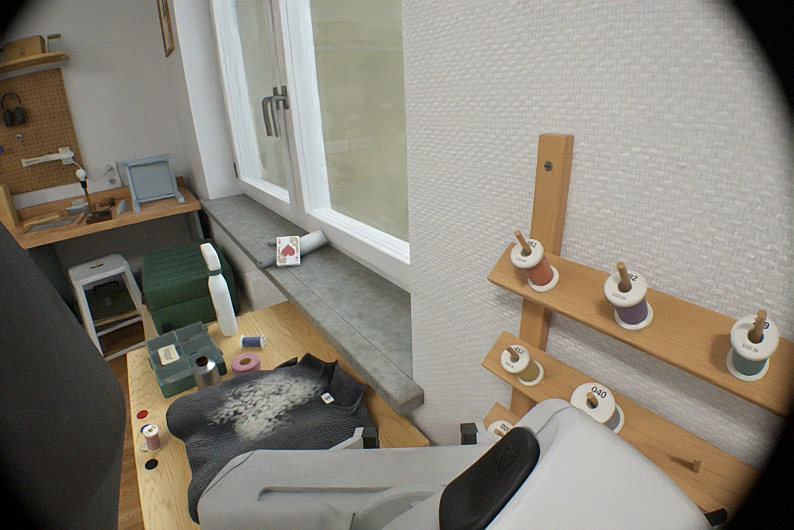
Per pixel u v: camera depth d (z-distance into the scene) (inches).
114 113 84.22
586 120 10.99
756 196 7.80
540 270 11.34
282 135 49.48
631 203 10.55
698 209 9.05
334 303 34.30
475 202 15.80
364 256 39.05
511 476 3.16
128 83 83.84
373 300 34.38
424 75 16.24
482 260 16.36
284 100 45.03
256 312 39.69
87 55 77.13
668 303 9.55
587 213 11.82
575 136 11.44
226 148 75.38
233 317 35.41
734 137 7.89
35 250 69.12
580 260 12.47
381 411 26.14
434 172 17.43
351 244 40.86
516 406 16.03
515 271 13.11
